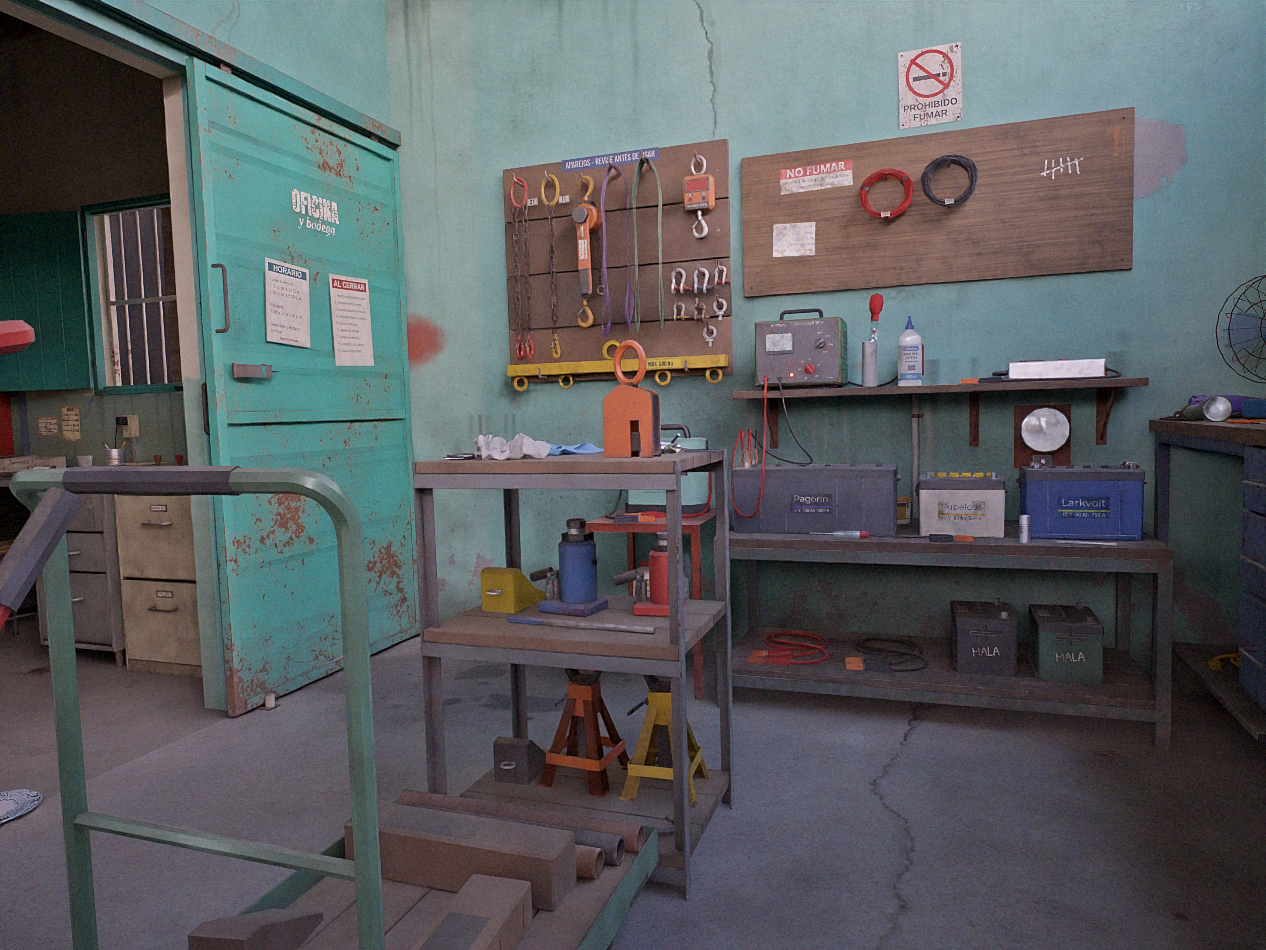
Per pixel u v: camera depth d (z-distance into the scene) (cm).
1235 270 257.6
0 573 64.6
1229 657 247.8
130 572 321.2
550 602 189.9
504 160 337.4
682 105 311.3
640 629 170.4
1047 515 241.6
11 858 186.2
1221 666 239.9
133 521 318.6
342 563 80.5
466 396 351.7
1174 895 160.0
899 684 248.2
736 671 264.8
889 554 245.7
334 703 281.5
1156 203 263.2
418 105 348.6
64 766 96.1
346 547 80.4
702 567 322.7
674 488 156.9
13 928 160.1
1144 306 266.5
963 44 278.1
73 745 96.4
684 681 161.3
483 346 347.1
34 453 420.1
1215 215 258.3
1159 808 193.9
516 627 178.4
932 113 282.7
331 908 134.6
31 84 401.1
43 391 414.5
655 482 158.1
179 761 236.9
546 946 123.5
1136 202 265.0
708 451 185.2
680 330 315.7
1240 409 249.6
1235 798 197.6
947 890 163.8
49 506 67.8
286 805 208.0
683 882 162.5
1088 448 275.0
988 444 285.1
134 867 180.9
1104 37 264.5
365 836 82.5
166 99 266.1
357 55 333.4
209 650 278.1
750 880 169.2
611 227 321.7
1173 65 258.9
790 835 186.5
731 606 320.0
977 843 180.8
